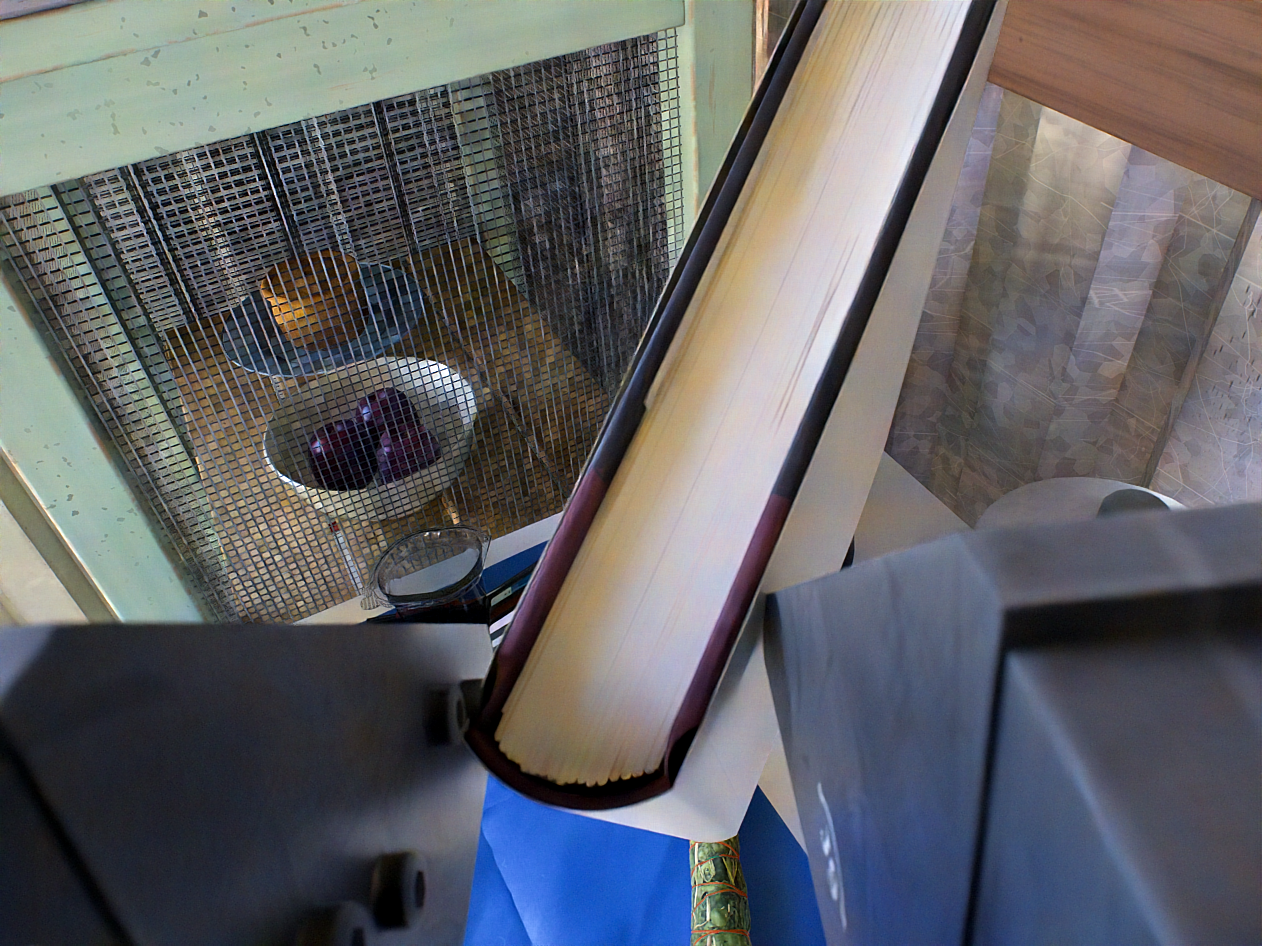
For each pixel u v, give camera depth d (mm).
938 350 656
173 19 373
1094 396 543
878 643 55
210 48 392
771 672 122
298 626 63
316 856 62
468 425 701
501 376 844
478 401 819
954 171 174
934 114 129
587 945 417
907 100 134
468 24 437
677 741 102
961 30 137
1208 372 452
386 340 863
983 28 135
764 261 127
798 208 129
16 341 418
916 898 52
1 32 349
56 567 1115
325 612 572
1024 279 537
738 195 128
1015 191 552
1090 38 392
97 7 359
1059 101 418
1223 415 453
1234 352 436
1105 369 530
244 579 683
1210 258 457
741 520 113
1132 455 546
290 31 403
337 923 58
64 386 440
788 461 112
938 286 623
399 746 82
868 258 126
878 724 57
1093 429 559
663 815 124
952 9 140
